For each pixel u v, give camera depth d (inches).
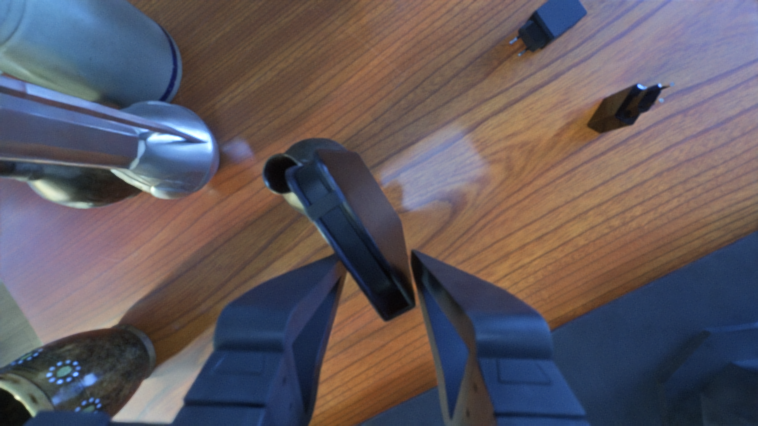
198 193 16.03
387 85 14.46
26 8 9.33
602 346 13.22
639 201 13.79
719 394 12.10
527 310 2.80
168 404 17.54
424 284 4.54
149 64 13.43
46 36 9.98
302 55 14.74
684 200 13.59
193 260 16.45
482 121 14.16
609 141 13.67
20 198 17.21
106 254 16.99
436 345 3.95
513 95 13.91
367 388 16.12
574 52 13.46
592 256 14.24
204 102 15.50
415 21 14.04
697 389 12.64
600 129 13.32
